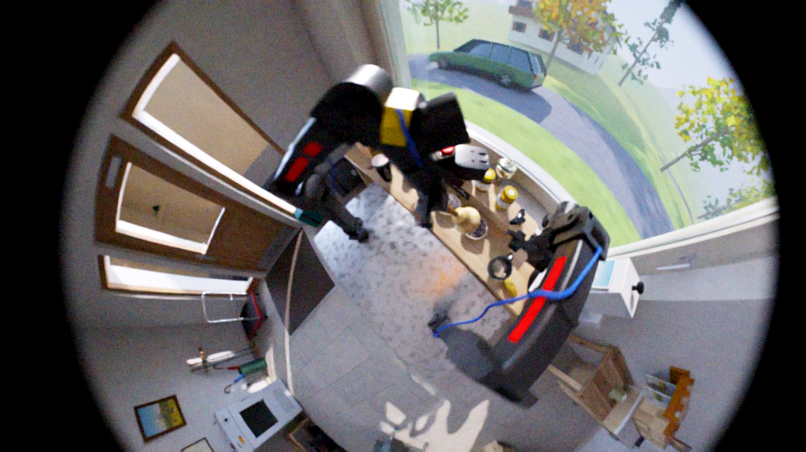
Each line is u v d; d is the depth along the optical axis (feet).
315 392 3.604
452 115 0.324
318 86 2.141
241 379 2.387
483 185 1.727
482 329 1.580
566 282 0.340
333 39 0.889
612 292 0.528
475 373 0.325
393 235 1.990
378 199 2.157
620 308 0.473
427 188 0.700
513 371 0.289
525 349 0.307
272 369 3.907
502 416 2.781
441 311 1.695
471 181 1.961
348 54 1.198
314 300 4.579
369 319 1.752
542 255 0.761
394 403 3.414
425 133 0.389
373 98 0.266
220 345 2.513
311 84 1.967
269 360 4.042
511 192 1.520
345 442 2.757
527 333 0.342
